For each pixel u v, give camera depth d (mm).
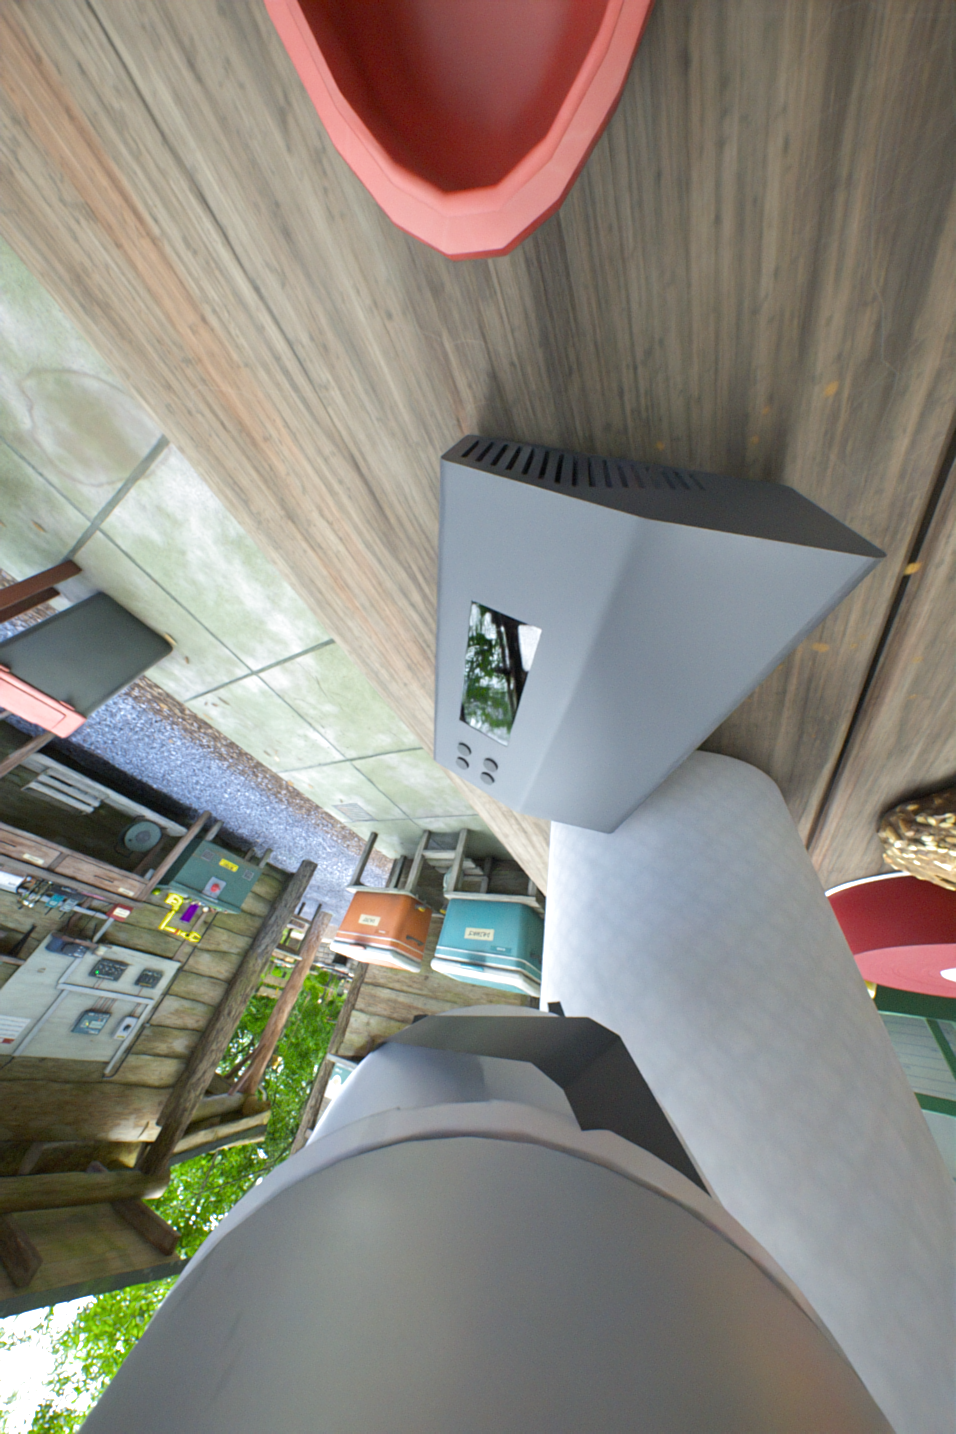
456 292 81
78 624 1259
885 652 123
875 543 99
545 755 119
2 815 2421
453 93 61
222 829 3414
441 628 109
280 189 75
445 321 85
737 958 114
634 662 85
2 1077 2268
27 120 75
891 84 56
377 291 83
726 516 69
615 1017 118
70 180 80
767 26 55
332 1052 2154
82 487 1041
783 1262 77
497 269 77
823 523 72
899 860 182
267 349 95
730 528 64
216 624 1349
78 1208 2143
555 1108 52
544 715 107
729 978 111
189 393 106
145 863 2980
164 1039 2972
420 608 145
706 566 67
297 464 114
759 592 68
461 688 122
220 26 64
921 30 53
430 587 137
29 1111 2335
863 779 164
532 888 1780
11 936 2377
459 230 56
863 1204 81
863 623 115
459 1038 58
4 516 1179
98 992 2640
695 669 83
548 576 80
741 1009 105
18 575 1375
